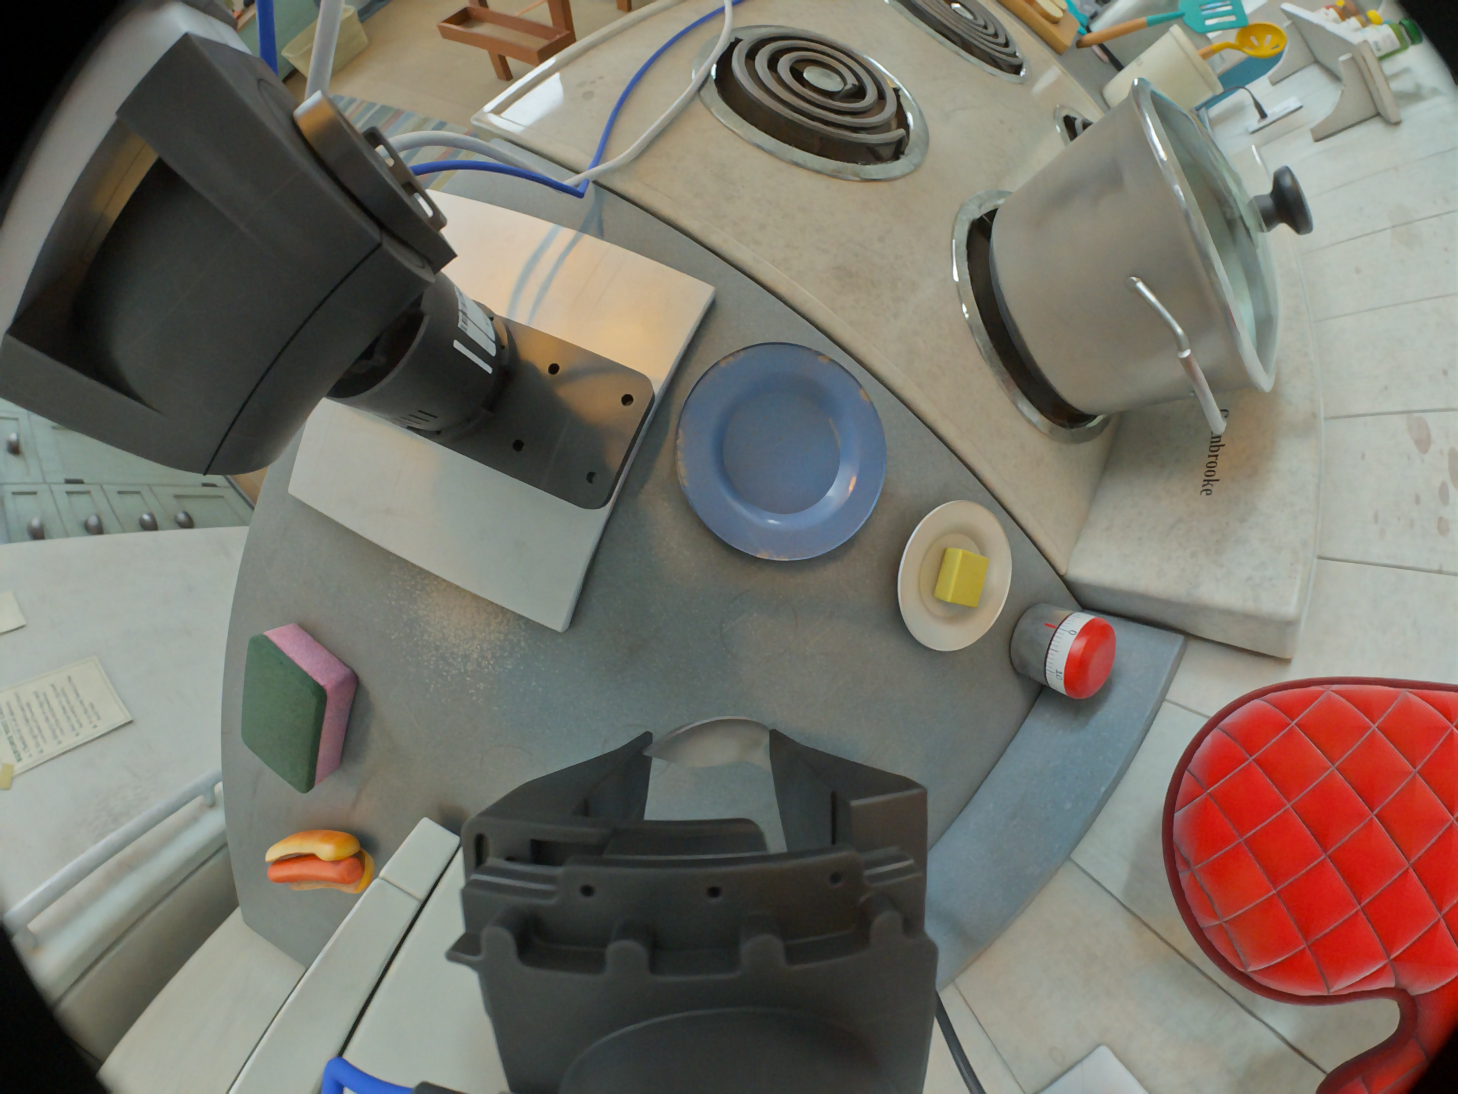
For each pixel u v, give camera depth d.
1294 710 0.058
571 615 0.165
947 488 0.207
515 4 0.569
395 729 0.151
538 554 0.154
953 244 0.193
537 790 0.063
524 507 0.150
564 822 0.051
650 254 0.156
